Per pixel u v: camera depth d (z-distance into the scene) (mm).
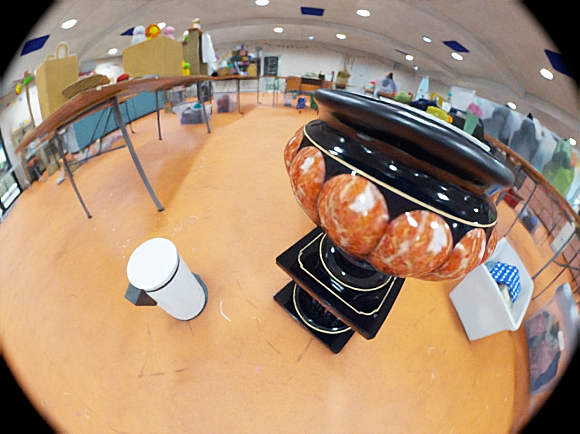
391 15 1794
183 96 5844
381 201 138
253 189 1132
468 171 94
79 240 645
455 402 217
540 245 860
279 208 1010
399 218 132
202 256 733
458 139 88
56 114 180
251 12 2701
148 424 175
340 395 364
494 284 345
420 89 766
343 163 160
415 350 450
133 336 409
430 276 149
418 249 121
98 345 313
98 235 711
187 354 424
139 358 356
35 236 495
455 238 116
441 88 5848
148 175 1229
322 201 173
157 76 673
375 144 144
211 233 836
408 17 1579
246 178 1227
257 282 671
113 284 535
